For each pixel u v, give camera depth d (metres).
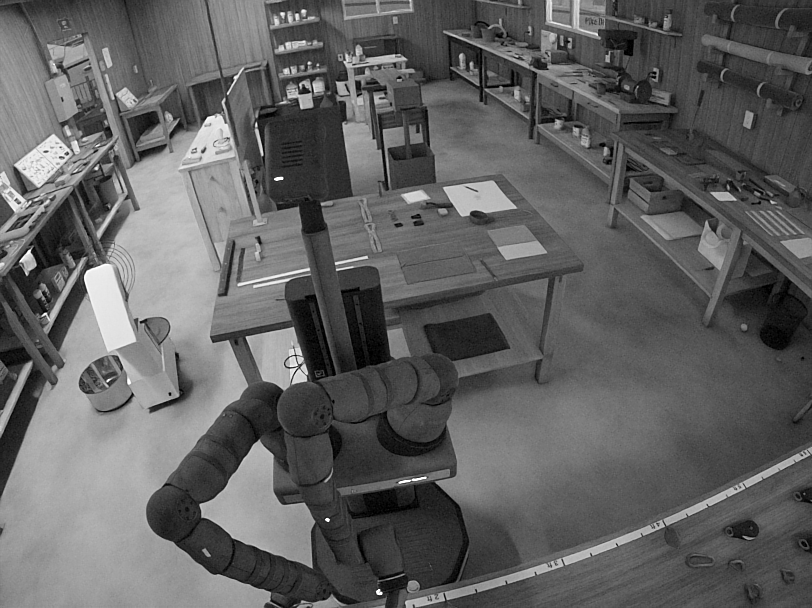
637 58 3.786
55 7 4.051
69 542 1.913
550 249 2.099
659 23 3.321
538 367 2.492
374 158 5.179
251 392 1.010
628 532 1.087
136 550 1.904
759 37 2.427
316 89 7.363
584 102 3.964
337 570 1.602
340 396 0.821
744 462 1.968
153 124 6.991
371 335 1.202
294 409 0.767
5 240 2.680
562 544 1.833
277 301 1.968
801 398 2.189
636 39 3.586
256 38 6.898
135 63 6.418
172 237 4.228
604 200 4.075
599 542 1.080
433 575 1.564
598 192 4.201
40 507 2.063
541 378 2.508
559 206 4.029
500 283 1.968
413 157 4.262
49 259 3.741
